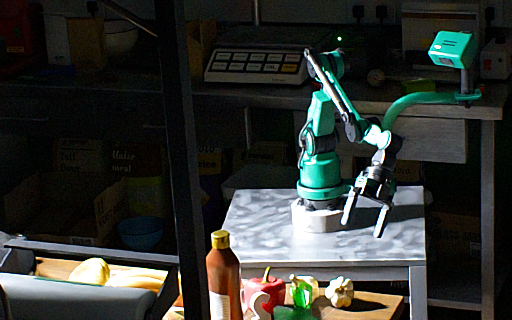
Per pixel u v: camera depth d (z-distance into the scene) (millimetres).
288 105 3646
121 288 1814
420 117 3509
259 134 3831
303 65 3735
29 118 3982
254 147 4277
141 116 3859
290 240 2764
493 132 3467
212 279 2273
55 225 4373
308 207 2801
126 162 4445
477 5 3696
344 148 3632
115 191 4355
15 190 4384
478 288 3776
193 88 3802
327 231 2790
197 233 1805
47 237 4302
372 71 3654
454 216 3945
